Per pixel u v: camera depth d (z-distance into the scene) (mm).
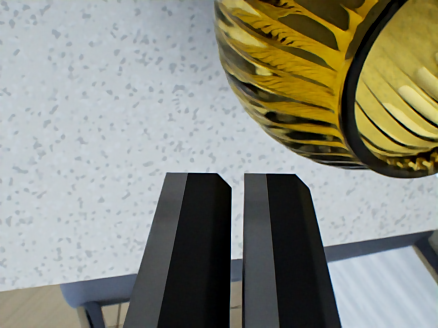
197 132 247
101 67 221
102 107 229
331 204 288
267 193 96
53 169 236
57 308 1329
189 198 95
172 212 91
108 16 212
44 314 1327
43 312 1323
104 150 239
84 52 216
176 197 95
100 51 218
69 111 226
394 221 306
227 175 262
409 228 313
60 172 238
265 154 262
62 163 236
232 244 282
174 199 95
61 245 255
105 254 264
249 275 75
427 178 298
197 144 249
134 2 212
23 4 202
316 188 280
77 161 238
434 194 305
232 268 688
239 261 686
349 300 1042
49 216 246
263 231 85
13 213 241
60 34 211
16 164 231
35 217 245
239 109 247
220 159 256
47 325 1345
